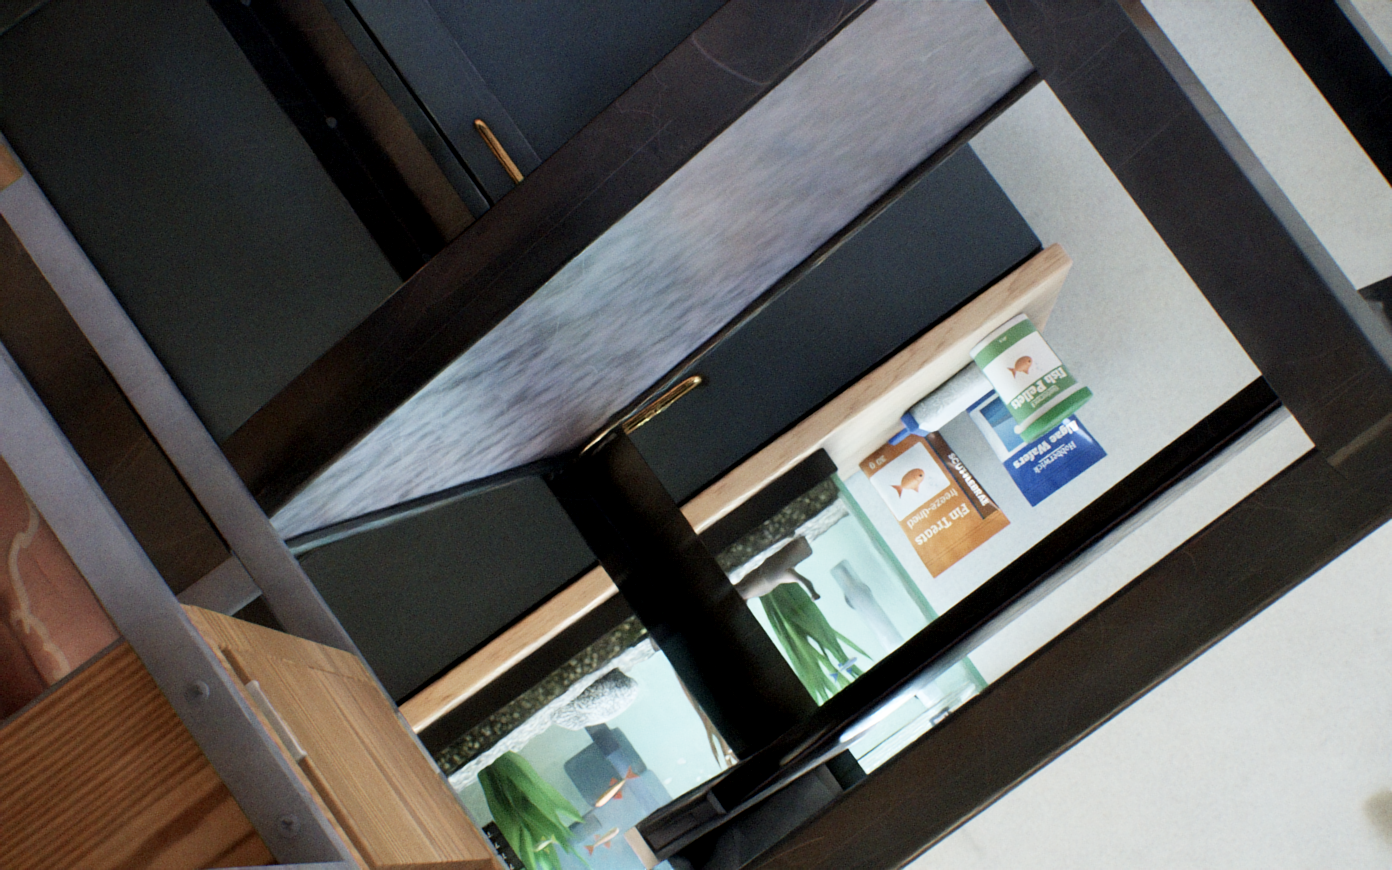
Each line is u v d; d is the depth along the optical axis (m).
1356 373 1.715
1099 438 2.981
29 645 2.840
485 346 1.986
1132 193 1.748
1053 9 1.751
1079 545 2.114
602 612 2.623
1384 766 2.935
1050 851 2.930
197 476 1.827
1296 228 1.744
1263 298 1.729
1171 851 2.928
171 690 1.355
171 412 1.832
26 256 2.016
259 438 1.972
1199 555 1.764
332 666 1.679
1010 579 2.134
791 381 2.618
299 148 2.659
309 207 2.652
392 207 2.554
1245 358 2.989
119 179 2.659
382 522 2.231
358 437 1.949
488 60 2.667
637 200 1.863
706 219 2.069
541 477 2.481
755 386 2.618
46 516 1.367
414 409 2.016
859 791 1.856
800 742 2.205
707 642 2.504
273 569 1.819
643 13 2.670
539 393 2.226
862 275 2.629
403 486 2.210
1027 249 2.629
